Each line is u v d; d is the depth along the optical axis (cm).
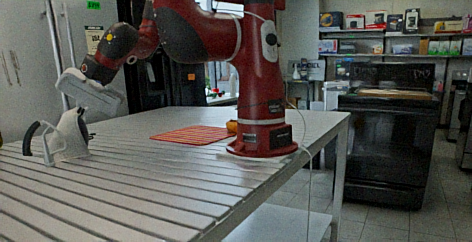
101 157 87.5
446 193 256.9
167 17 63.7
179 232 44.4
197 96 266.6
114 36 72.9
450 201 240.6
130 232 44.6
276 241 156.5
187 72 249.0
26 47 132.3
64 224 47.2
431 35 467.4
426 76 232.5
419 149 206.5
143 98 210.8
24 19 129.3
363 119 219.5
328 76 623.1
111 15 171.4
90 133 120.6
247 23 71.3
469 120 292.3
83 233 44.3
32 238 42.8
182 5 63.4
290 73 615.0
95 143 107.4
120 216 49.8
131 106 215.5
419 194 217.0
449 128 437.7
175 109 194.2
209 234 49.1
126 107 196.3
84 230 46.6
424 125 199.4
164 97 229.8
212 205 53.0
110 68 78.5
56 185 65.6
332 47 560.4
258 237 161.0
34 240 42.2
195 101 265.2
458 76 445.3
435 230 198.1
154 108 222.3
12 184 69.2
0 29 121.8
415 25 474.7
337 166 164.9
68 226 46.5
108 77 80.2
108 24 170.9
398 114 200.8
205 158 81.5
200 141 99.2
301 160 88.9
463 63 490.8
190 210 51.9
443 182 282.6
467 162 301.9
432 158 361.1
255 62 73.5
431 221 210.5
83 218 49.2
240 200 55.2
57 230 45.2
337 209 173.6
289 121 133.0
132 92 210.6
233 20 71.4
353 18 522.0
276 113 77.0
